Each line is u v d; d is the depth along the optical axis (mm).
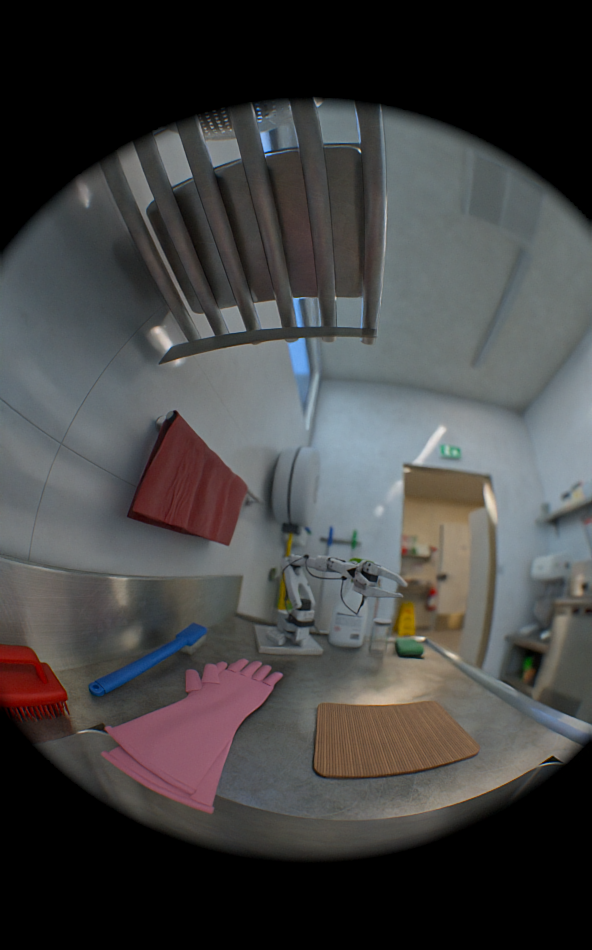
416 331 1488
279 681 296
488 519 1620
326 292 215
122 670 155
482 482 2969
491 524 1561
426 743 115
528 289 680
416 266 958
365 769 90
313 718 196
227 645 404
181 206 95
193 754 80
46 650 77
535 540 1357
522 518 1462
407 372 1945
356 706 226
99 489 229
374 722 180
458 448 1751
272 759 106
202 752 88
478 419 1899
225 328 290
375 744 132
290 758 111
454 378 1828
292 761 106
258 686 253
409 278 1066
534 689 504
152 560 342
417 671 343
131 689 142
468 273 845
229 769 77
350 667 383
